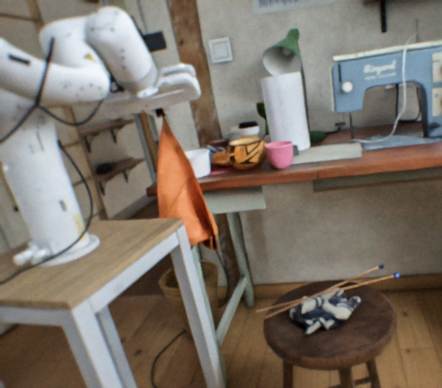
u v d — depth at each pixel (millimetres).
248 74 1490
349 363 754
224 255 1792
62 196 730
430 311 1578
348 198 1629
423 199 1594
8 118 645
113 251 755
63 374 1533
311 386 1295
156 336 1683
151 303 1952
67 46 599
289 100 1165
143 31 1462
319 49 1428
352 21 1382
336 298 860
